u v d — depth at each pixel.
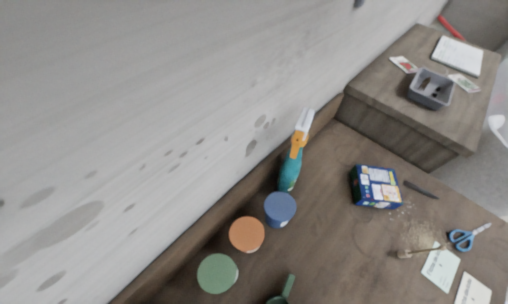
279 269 0.378
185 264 0.367
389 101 0.497
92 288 0.212
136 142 0.146
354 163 0.515
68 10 0.078
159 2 0.101
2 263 0.120
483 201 0.994
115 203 0.166
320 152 0.525
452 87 0.505
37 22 0.074
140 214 0.202
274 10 0.167
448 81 0.530
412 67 0.589
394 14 0.465
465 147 0.438
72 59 0.089
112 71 0.105
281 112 0.318
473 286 0.381
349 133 0.569
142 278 0.273
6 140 0.088
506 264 0.410
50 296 0.170
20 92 0.082
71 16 0.080
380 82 0.539
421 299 0.366
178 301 0.340
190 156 0.208
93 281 0.206
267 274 0.372
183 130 0.176
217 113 0.198
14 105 0.083
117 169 0.147
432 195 0.476
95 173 0.135
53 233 0.136
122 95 0.117
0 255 0.116
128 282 0.270
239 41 0.160
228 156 0.274
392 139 0.559
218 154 0.250
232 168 0.309
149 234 0.238
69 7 0.078
